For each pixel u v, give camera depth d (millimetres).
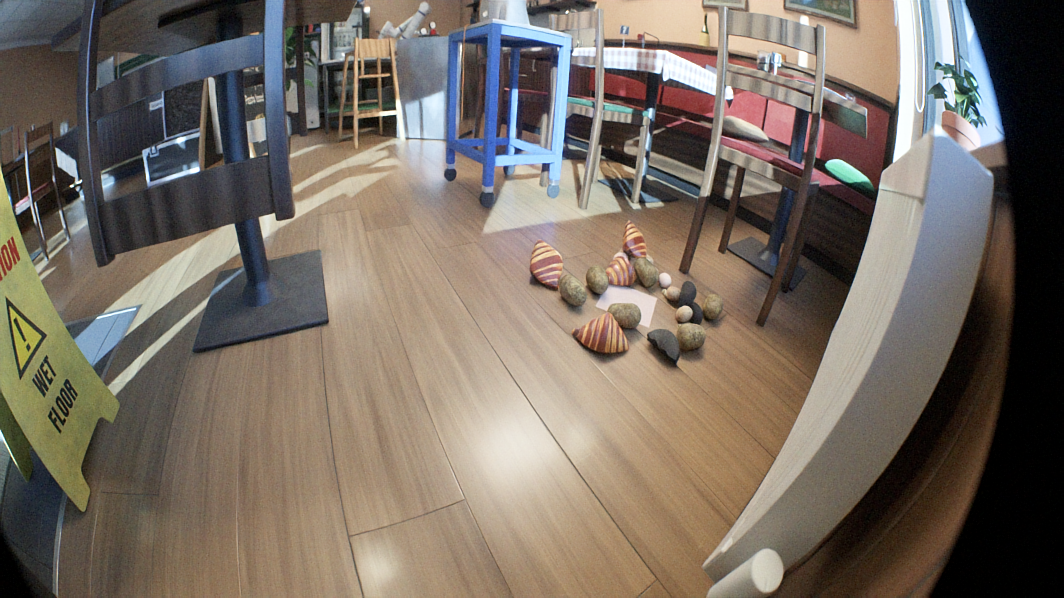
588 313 890
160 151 2049
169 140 2292
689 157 2020
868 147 936
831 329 783
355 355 715
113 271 878
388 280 985
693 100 2152
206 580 250
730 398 608
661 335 746
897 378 82
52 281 702
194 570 252
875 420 95
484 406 624
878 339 109
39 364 189
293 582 304
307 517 396
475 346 768
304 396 599
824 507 122
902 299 83
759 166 799
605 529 411
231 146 654
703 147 1896
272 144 386
